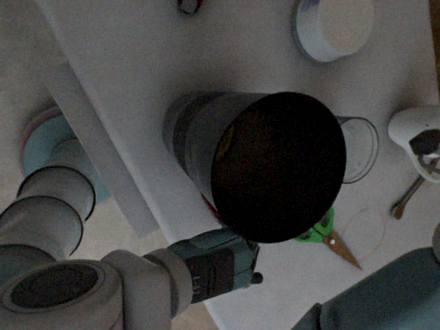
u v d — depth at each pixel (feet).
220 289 0.665
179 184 1.225
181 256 0.625
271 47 1.230
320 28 1.115
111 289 0.427
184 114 0.875
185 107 0.921
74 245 1.695
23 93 3.274
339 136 0.644
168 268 0.567
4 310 0.369
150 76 1.088
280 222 0.716
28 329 0.345
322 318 0.772
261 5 1.173
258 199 0.854
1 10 3.037
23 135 3.120
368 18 1.183
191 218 1.280
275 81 1.272
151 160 1.161
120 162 1.181
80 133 1.104
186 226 1.280
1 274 0.480
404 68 1.516
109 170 1.173
